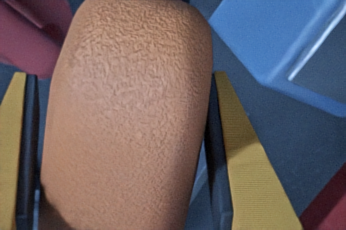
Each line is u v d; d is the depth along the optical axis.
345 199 1.020
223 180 0.144
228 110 0.155
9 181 0.141
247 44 0.609
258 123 0.802
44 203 0.146
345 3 0.569
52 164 0.137
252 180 0.143
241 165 0.145
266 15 0.603
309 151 0.860
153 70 0.126
